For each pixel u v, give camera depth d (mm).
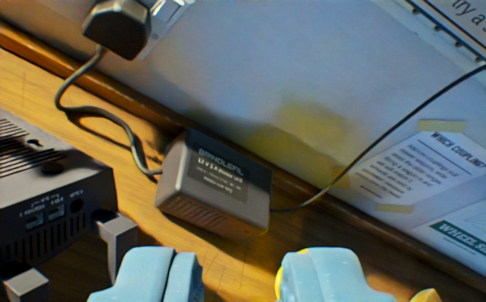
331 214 698
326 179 665
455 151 595
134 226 391
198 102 575
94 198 397
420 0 342
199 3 472
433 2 342
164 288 73
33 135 431
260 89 549
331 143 608
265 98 559
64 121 523
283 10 469
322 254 80
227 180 543
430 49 488
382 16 464
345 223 707
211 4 471
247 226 544
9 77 509
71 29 512
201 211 529
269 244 613
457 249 764
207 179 528
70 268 467
